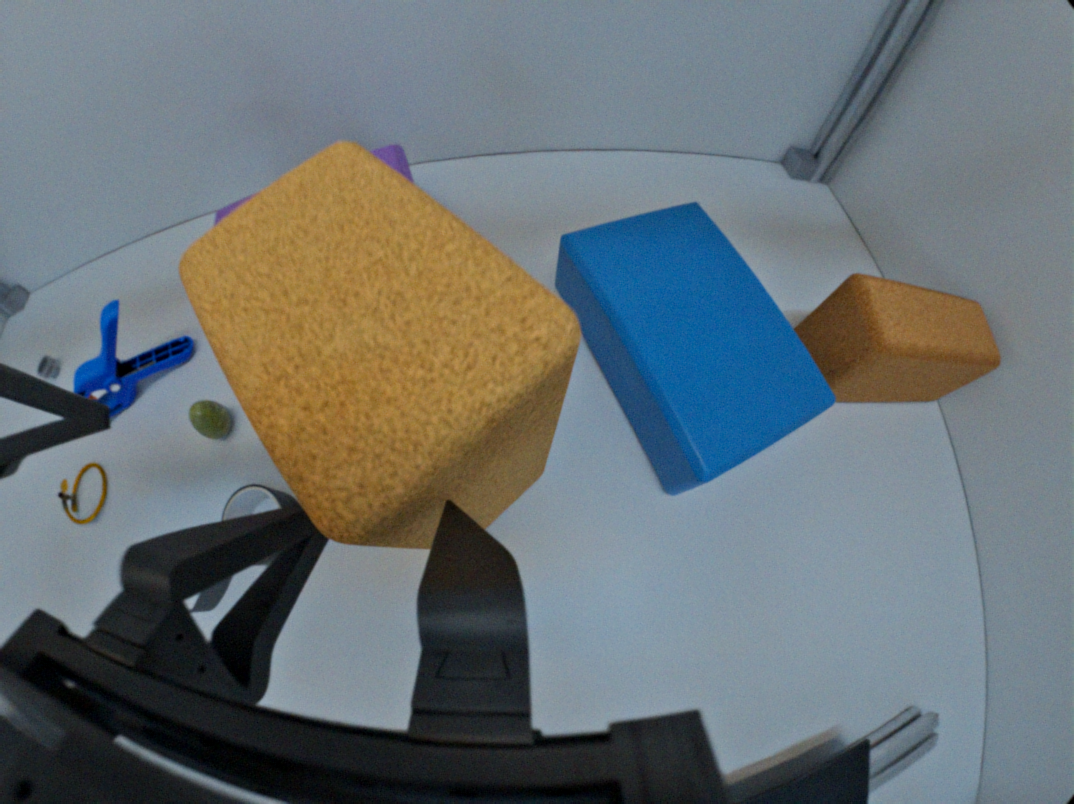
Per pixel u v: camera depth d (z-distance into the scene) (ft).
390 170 0.473
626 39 1.092
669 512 1.055
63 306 1.286
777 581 0.983
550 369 0.397
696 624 0.947
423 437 0.345
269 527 0.329
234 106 1.043
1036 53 0.353
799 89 1.233
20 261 1.121
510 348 0.374
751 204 1.501
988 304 0.902
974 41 0.556
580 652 0.923
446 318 0.383
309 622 0.920
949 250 1.030
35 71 0.476
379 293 0.393
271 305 0.388
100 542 0.929
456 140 1.450
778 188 1.561
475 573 0.249
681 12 0.979
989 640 0.826
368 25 0.930
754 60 1.135
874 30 0.881
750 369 0.934
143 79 0.778
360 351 0.369
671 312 0.983
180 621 0.207
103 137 0.882
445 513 0.399
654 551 1.018
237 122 1.108
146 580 0.202
